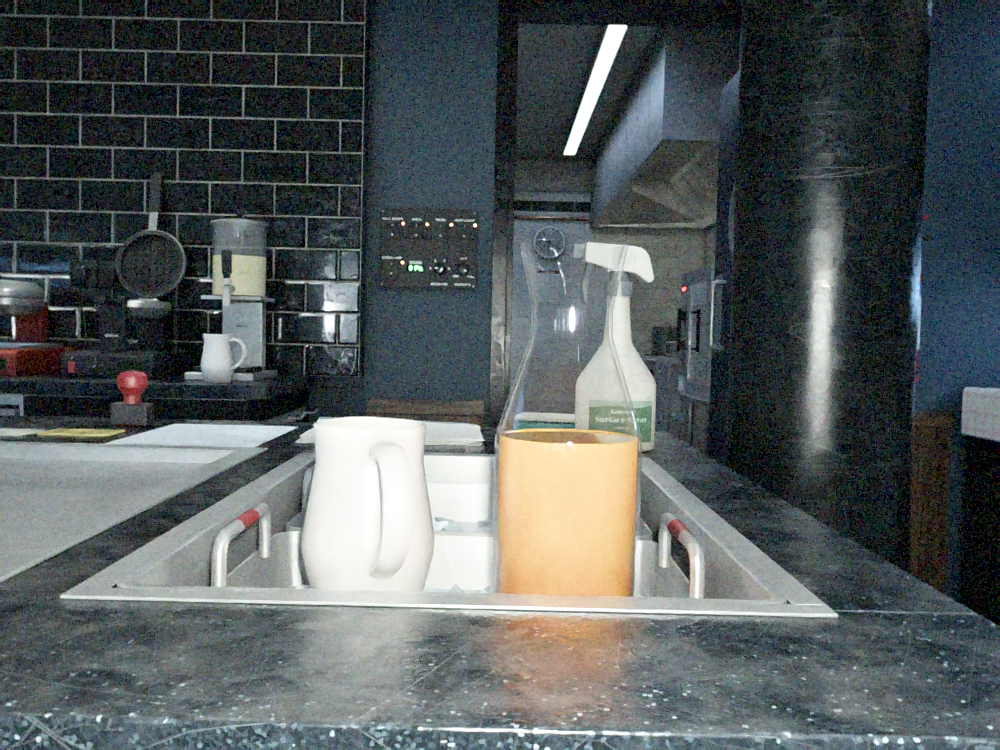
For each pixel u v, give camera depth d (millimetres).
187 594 462
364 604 455
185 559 570
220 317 2904
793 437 1120
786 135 1117
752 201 1161
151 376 2534
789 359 1121
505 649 398
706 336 5114
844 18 1083
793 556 583
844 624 445
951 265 2984
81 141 2885
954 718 336
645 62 5520
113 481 876
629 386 1081
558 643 408
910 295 1123
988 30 2950
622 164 6487
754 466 1157
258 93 2873
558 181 8836
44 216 2893
